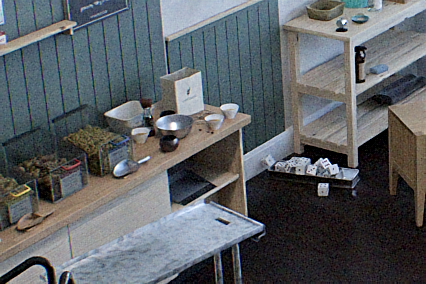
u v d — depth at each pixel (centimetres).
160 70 622.9
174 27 631.1
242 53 682.2
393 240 642.2
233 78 679.8
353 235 647.5
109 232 542.4
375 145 750.2
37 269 508.4
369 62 751.3
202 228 463.3
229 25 667.6
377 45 781.0
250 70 691.4
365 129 739.7
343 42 693.4
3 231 501.6
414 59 757.0
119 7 586.7
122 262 440.3
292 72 720.8
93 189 536.4
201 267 616.8
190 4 638.2
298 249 634.4
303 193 692.4
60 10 556.1
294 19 717.2
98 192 533.7
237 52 678.2
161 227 464.2
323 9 730.8
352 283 603.2
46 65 555.4
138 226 558.4
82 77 576.6
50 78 559.1
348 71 698.6
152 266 437.6
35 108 554.7
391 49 774.8
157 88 623.7
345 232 650.6
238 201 630.1
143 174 550.1
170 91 600.9
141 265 438.3
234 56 676.7
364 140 725.6
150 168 555.3
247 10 677.4
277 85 716.3
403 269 615.1
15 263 497.0
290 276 609.7
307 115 750.6
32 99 552.1
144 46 609.2
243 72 686.3
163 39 620.2
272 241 642.3
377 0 723.6
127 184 542.1
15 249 491.5
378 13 725.4
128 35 597.8
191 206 477.1
